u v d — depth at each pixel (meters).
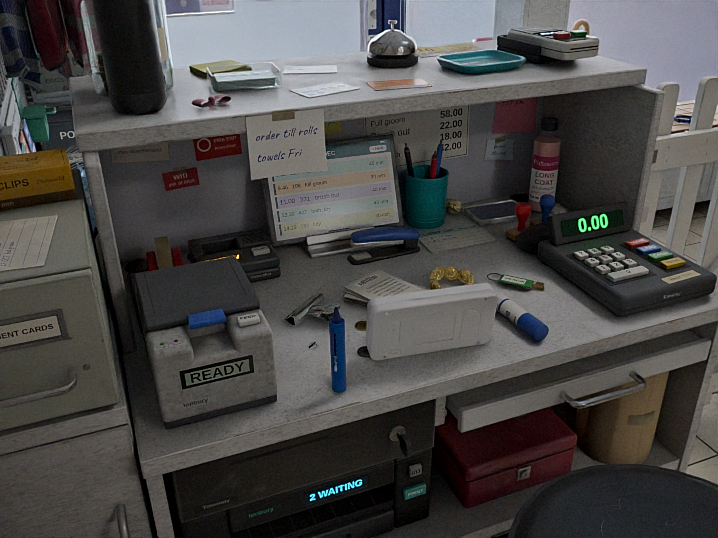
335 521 0.978
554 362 0.910
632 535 0.768
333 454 0.841
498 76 1.055
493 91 1.004
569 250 1.080
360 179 1.176
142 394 0.832
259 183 1.175
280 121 0.901
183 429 0.775
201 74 1.082
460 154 1.301
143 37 0.841
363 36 2.776
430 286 1.040
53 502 0.737
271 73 1.018
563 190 1.317
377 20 2.752
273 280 1.082
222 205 1.167
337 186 1.165
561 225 1.093
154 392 0.835
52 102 2.335
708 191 3.239
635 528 0.777
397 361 0.886
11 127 1.490
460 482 1.060
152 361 0.727
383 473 0.967
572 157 1.274
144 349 0.917
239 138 1.128
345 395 0.825
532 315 0.936
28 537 0.744
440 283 1.067
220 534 0.900
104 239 0.829
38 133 1.957
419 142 1.257
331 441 0.831
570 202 1.304
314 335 0.942
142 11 0.831
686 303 1.004
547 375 0.971
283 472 0.823
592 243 1.101
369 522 0.994
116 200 1.096
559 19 2.421
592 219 1.111
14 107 1.787
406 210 1.258
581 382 0.958
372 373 0.863
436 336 0.887
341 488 0.947
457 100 0.988
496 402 0.911
